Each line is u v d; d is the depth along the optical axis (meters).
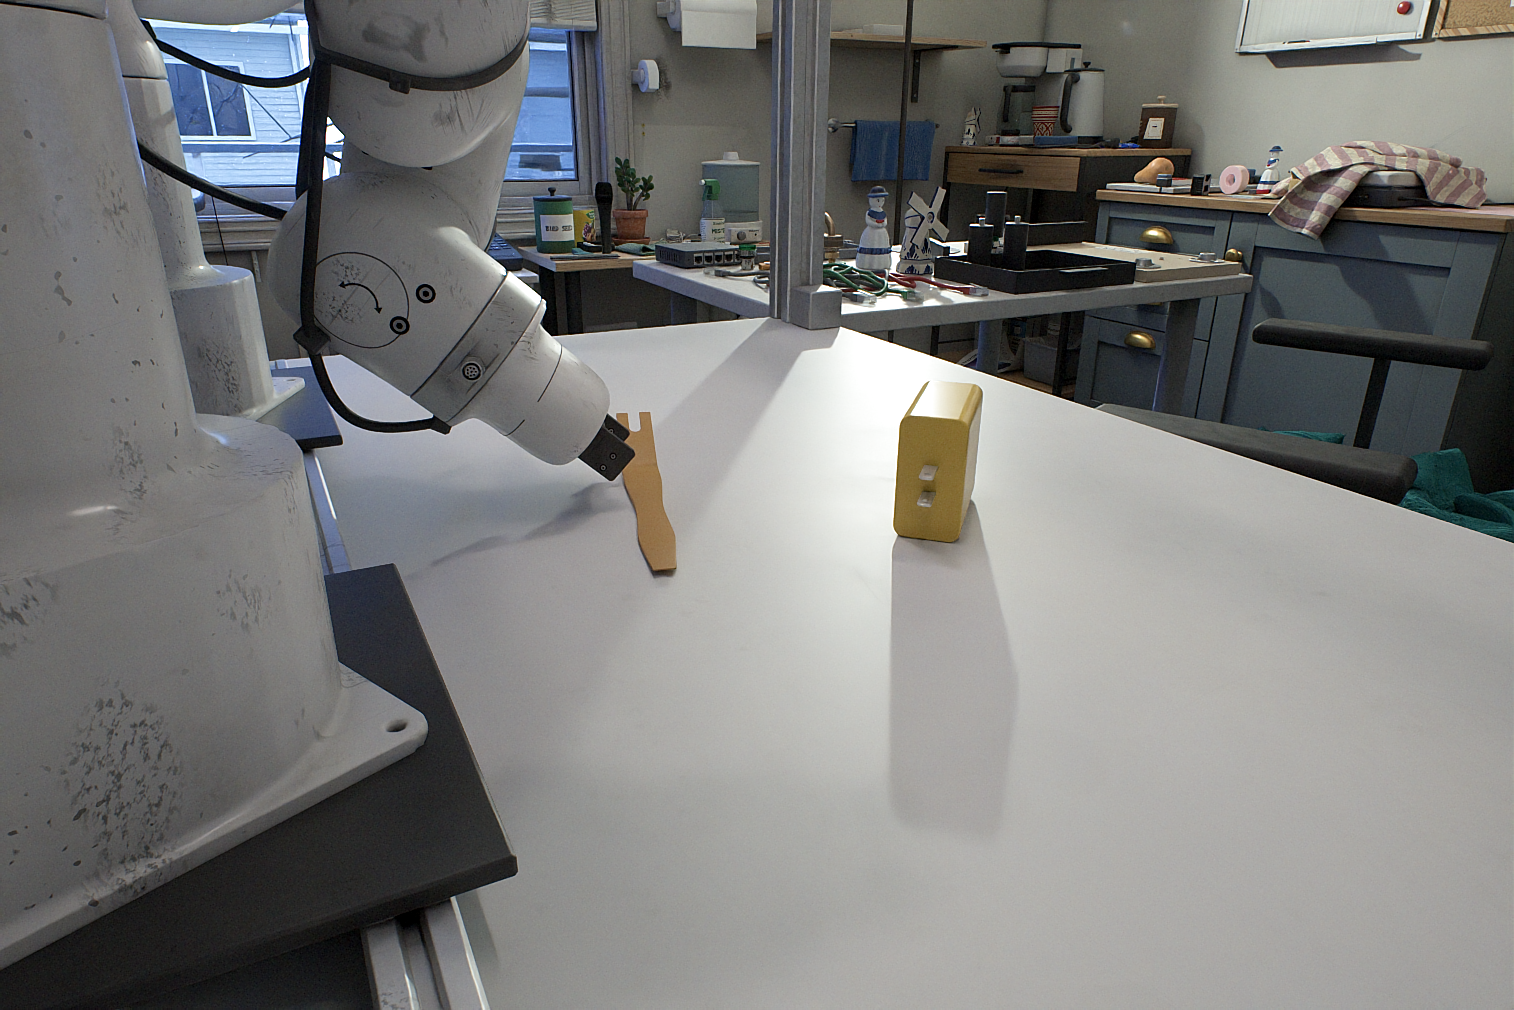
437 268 0.424
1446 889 0.248
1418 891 0.247
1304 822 0.271
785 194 0.918
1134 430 0.623
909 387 0.723
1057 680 0.339
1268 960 0.226
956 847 0.260
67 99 0.189
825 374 0.759
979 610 0.388
